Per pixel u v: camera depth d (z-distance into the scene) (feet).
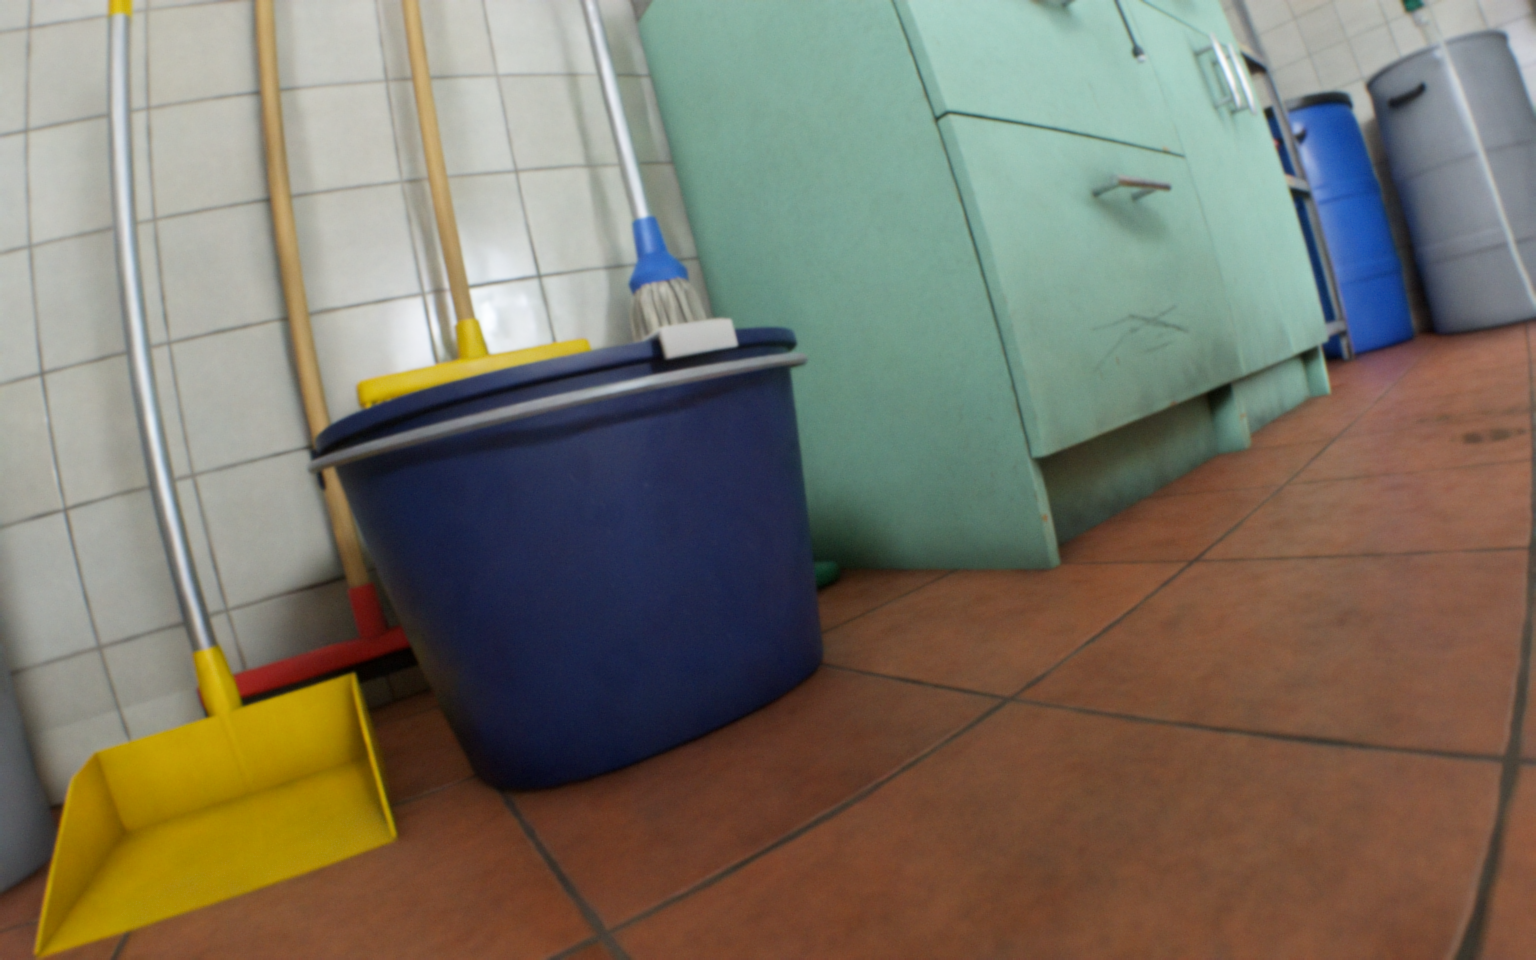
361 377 2.470
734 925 0.810
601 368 1.347
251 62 2.273
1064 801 0.877
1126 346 2.266
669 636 1.438
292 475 2.316
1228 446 2.944
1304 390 3.825
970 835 0.872
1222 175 3.024
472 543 1.286
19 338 1.814
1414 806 0.576
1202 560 1.656
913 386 2.327
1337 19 5.785
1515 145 3.997
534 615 1.323
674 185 3.220
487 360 2.454
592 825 1.176
